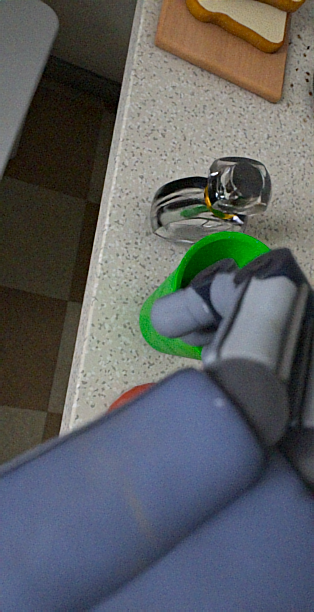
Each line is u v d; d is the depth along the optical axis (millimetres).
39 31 711
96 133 1228
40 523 62
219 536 68
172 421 66
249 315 89
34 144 1158
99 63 1144
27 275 1101
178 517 65
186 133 427
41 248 1124
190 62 439
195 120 434
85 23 1033
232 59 447
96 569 62
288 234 455
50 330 1102
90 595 63
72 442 69
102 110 1245
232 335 83
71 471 65
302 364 97
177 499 64
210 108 442
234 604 66
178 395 69
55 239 1141
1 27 688
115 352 369
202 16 433
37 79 699
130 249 388
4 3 696
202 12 428
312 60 506
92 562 62
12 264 1092
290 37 498
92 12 1003
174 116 425
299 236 460
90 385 357
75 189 1181
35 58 701
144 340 380
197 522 67
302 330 109
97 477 64
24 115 683
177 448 65
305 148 482
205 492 65
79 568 62
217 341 82
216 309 117
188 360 393
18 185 1126
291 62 493
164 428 66
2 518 63
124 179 396
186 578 66
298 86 491
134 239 391
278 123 473
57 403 1082
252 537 68
